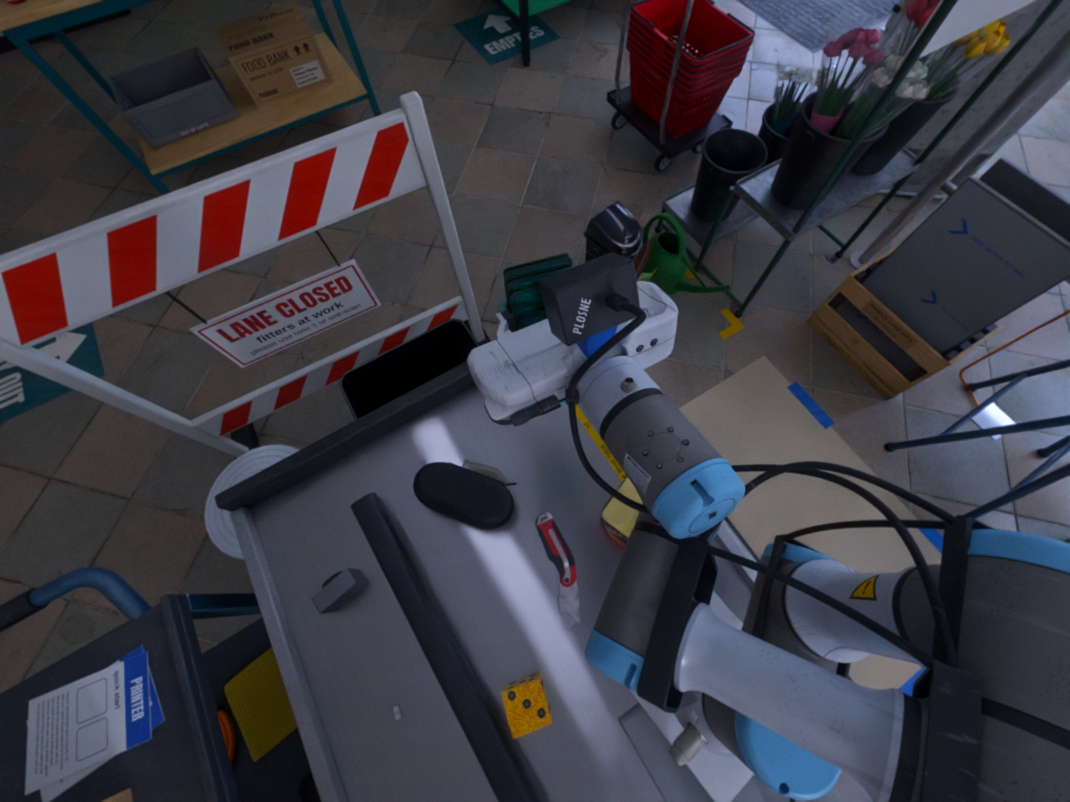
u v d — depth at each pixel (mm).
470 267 1973
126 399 1129
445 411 777
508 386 378
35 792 548
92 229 799
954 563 281
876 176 1520
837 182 1372
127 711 577
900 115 1317
